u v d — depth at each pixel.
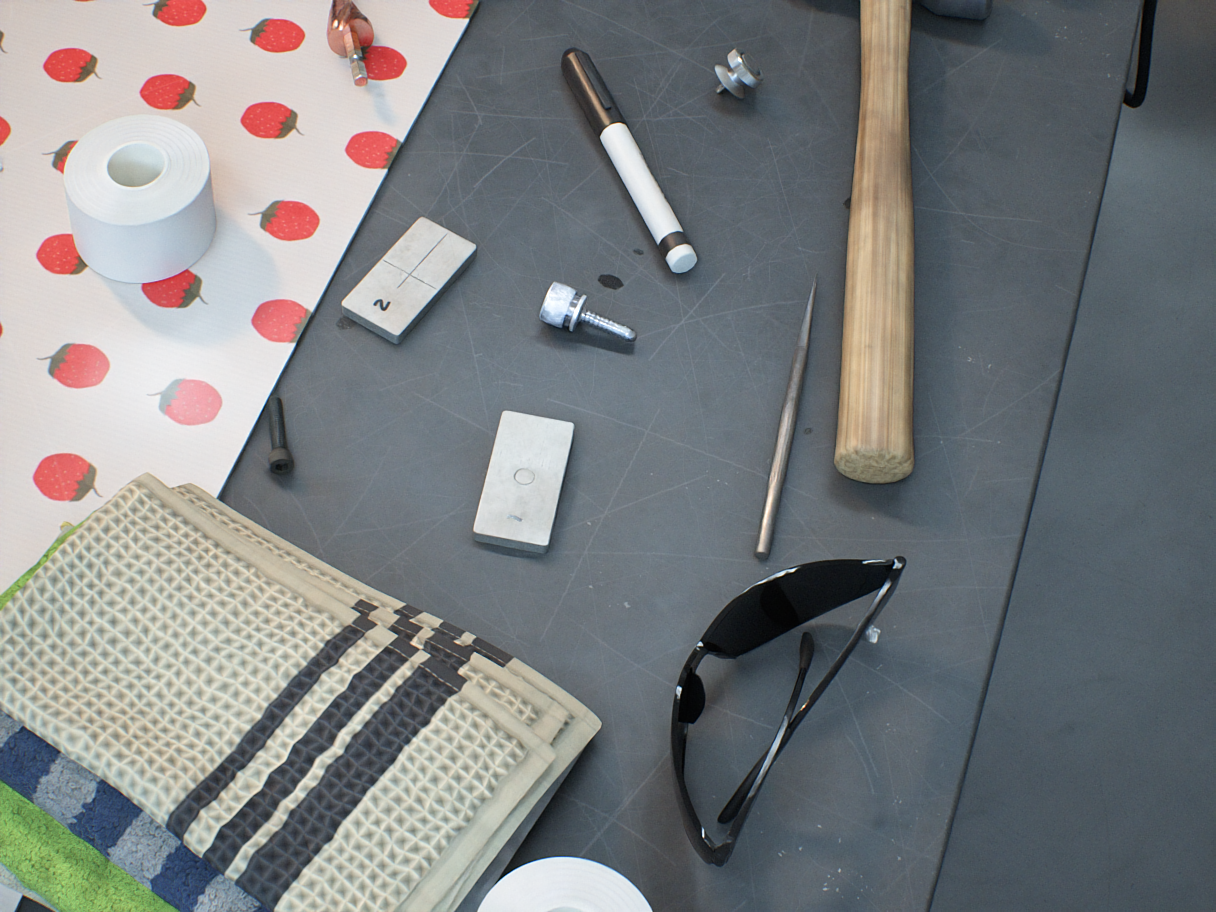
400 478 0.851
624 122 0.959
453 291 0.909
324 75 0.972
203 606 0.751
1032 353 0.917
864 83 0.980
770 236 0.942
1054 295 0.938
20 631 0.725
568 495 0.854
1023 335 0.923
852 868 0.769
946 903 1.693
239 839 0.698
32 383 0.858
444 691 0.749
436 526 0.840
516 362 0.890
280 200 0.926
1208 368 2.044
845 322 0.898
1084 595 1.878
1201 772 1.782
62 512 0.823
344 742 0.726
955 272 0.940
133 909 0.705
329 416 0.866
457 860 0.712
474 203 0.939
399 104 0.965
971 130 0.993
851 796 0.786
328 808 0.711
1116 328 2.062
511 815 0.733
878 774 0.793
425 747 0.730
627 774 0.784
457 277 0.913
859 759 0.796
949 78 1.012
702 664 0.814
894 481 0.866
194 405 0.858
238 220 0.917
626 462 0.865
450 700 0.747
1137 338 2.058
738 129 0.979
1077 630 1.856
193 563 0.764
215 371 0.869
